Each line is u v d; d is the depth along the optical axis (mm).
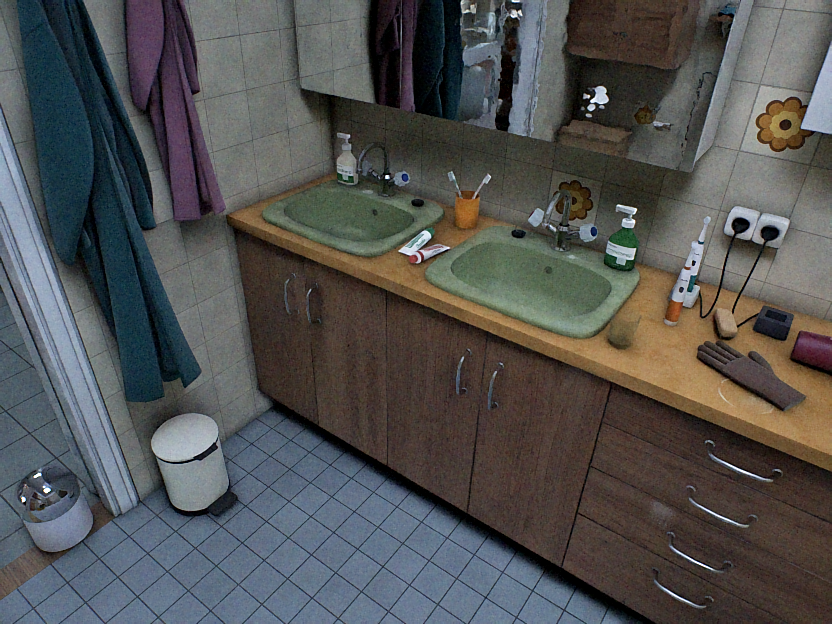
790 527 1158
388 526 1879
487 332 1417
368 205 1930
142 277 1487
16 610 1608
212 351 1970
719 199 1422
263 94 1781
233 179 1799
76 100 1212
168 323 1553
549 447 1457
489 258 1690
